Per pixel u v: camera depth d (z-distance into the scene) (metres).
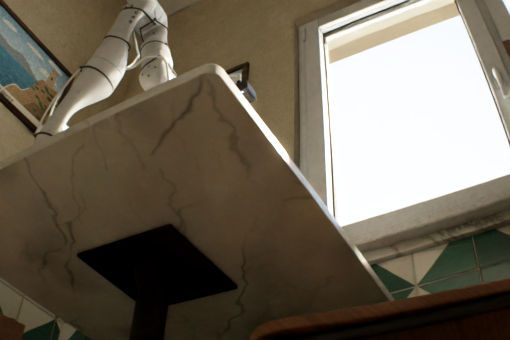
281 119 1.959
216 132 0.828
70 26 2.427
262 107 2.056
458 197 1.418
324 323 0.643
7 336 1.516
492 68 1.626
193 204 0.948
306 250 1.028
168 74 1.225
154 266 1.058
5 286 1.706
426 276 1.313
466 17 1.826
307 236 0.997
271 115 2.001
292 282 1.108
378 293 1.127
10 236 1.050
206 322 1.246
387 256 1.385
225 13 2.680
